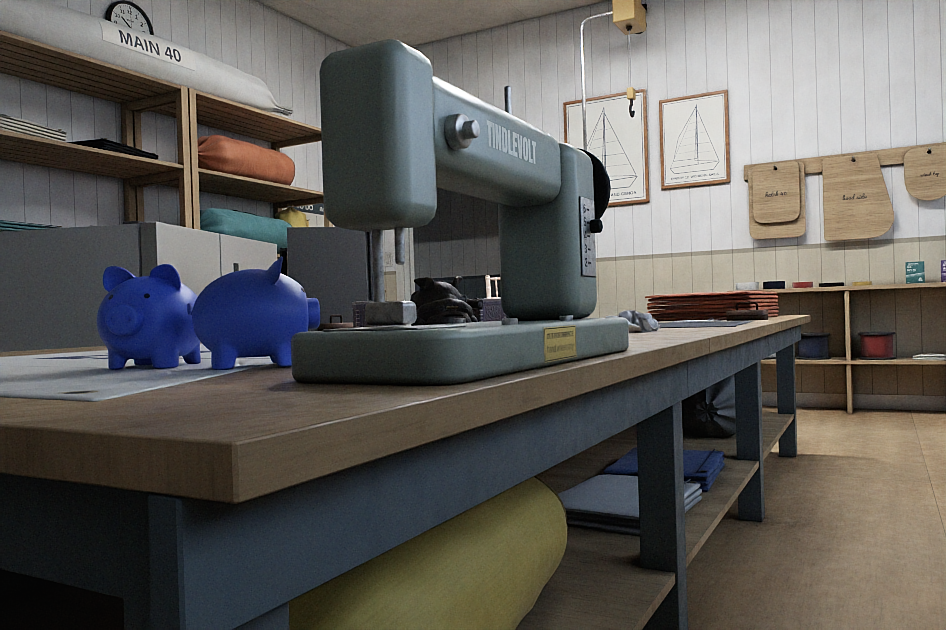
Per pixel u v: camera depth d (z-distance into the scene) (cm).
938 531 218.2
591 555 148.6
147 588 44.0
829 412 458.2
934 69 448.6
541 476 220.6
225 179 439.7
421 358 60.0
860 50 467.1
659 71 527.0
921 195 448.4
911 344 457.5
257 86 463.1
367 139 62.6
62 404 54.9
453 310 102.4
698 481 197.0
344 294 400.4
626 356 91.0
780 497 261.7
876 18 462.6
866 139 466.6
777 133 491.1
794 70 485.4
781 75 489.2
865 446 348.2
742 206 502.5
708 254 513.8
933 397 452.1
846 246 473.3
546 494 126.3
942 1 445.9
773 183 486.5
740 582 183.0
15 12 333.4
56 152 357.7
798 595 173.8
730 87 504.5
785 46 487.7
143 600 44.2
